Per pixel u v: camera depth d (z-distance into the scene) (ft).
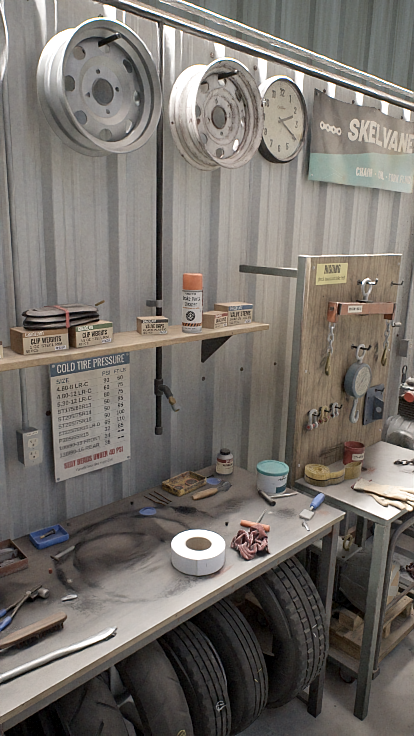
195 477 7.055
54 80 4.823
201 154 6.115
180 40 5.924
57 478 5.938
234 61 5.858
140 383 6.615
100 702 4.644
